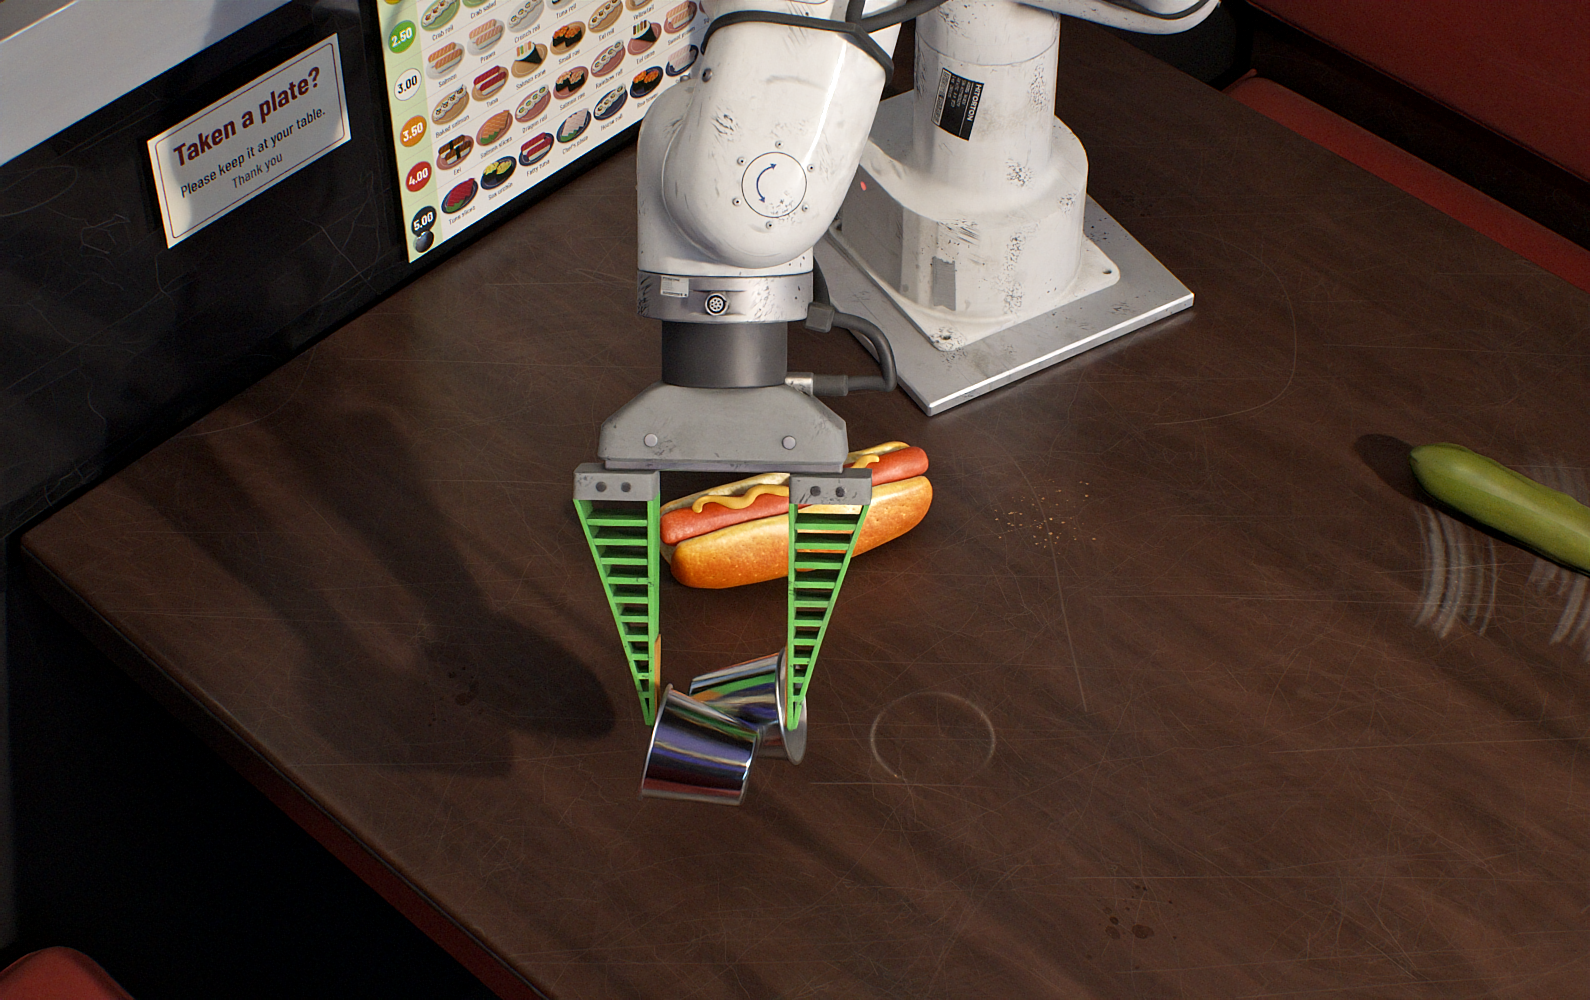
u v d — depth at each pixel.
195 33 1.399
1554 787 1.374
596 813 1.368
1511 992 1.286
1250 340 1.610
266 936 1.916
